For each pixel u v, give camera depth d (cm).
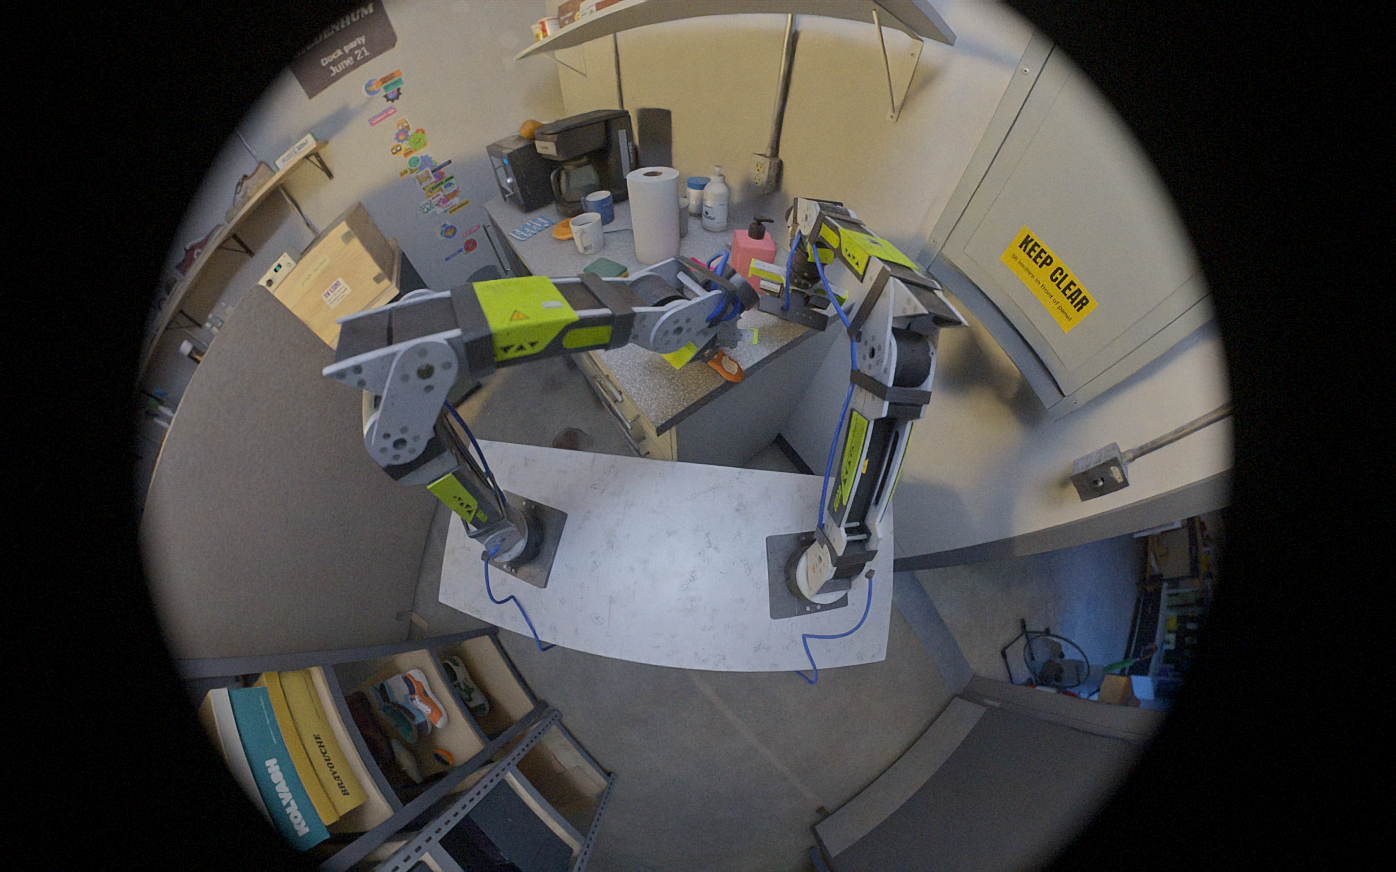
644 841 73.2
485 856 32.2
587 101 75.1
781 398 91.9
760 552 50.6
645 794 86.7
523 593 47.7
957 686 95.7
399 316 13.2
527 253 73.3
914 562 94.4
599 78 60.2
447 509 136.4
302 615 47.9
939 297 19.3
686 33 31.2
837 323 69.0
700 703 106.7
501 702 94.7
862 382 27.2
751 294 30.2
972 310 32.9
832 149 39.6
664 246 62.8
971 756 52.8
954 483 64.7
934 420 62.8
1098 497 24.0
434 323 14.2
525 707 95.0
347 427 74.2
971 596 114.9
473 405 158.3
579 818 77.8
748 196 67.9
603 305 22.1
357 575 80.2
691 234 73.5
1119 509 18.9
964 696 86.6
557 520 51.1
